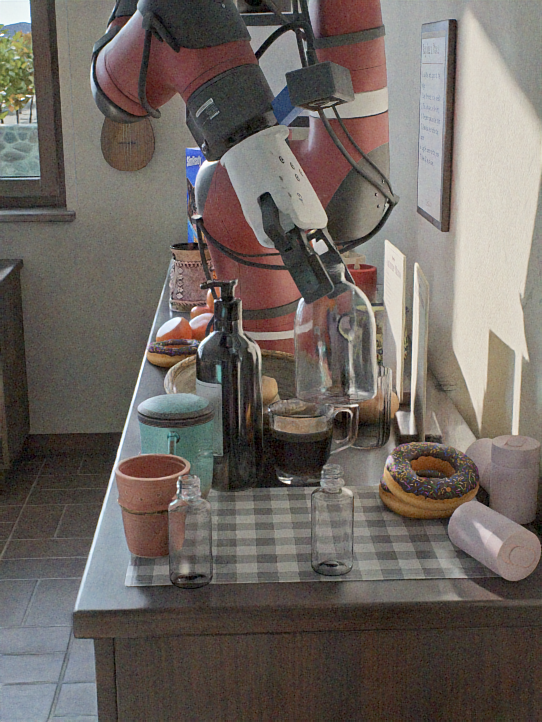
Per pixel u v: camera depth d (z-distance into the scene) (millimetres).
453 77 1696
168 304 2350
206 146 1132
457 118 1686
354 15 1417
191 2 1084
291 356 1646
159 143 3786
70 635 2778
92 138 3773
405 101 2175
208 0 1089
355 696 1092
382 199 1525
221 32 1084
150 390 1738
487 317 1511
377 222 1548
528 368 1307
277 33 1115
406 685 1091
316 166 1500
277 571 1119
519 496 1219
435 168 1793
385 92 1480
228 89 1082
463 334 1669
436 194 1788
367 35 1429
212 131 1097
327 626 1055
